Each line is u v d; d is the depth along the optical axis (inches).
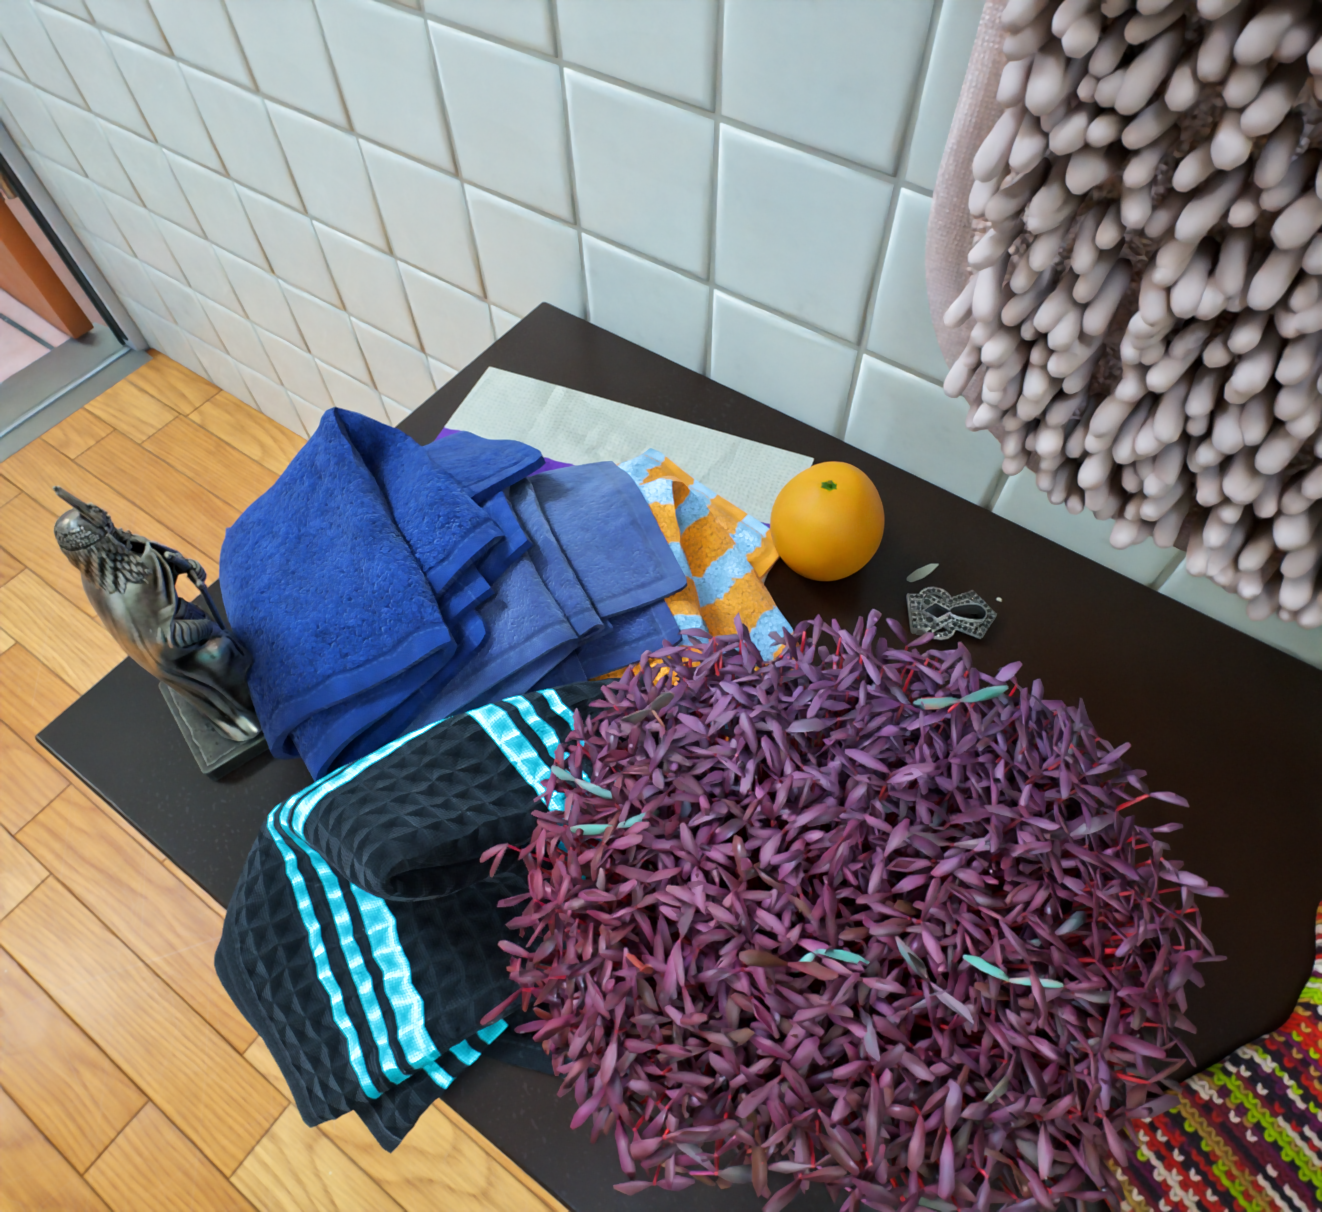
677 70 13.45
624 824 8.16
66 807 27.59
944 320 9.33
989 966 7.28
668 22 12.95
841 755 8.26
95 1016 24.29
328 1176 22.24
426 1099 10.77
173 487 34.79
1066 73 7.17
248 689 13.25
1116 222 7.82
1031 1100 6.91
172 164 25.35
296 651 12.30
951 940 7.55
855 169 13.02
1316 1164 10.24
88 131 27.01
